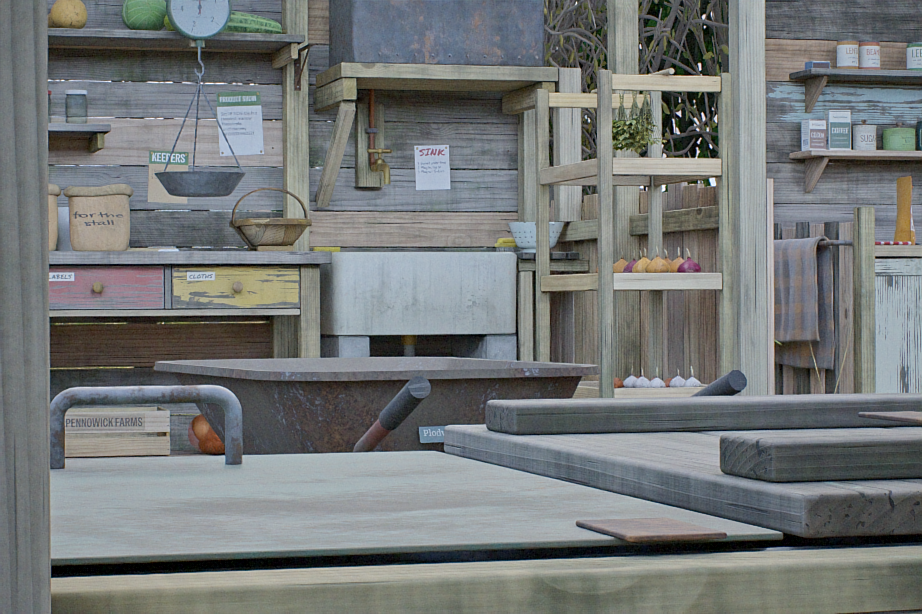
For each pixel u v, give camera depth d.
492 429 1.359
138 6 7.324
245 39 7.329
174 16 7.134
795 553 0.886
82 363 7.534
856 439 0.972
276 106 7.708
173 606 0.792
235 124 7.669
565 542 0.883
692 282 6.048
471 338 7.494
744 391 6.021
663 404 1.341
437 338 7.856
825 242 7.465
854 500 0.916
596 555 0.901
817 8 8.161
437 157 7.855
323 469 1.266
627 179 6.572
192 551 0.850
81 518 0.984
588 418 1.328
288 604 0.803
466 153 7.885
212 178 7.053
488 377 3.907
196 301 7.035
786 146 8.126
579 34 9.393
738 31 6.023
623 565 0.849
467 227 7.885
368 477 1.206
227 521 0.966
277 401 3.918
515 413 1.317
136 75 7.582
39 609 0.731
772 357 6.046
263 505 1.042
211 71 7.649
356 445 3.615
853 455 0.970
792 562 0.857
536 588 0.828
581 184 6.536
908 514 0.922
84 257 6.901
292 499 1.073
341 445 3.881
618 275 5.993
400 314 7.236
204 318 7.642
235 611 0.798
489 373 3.910
